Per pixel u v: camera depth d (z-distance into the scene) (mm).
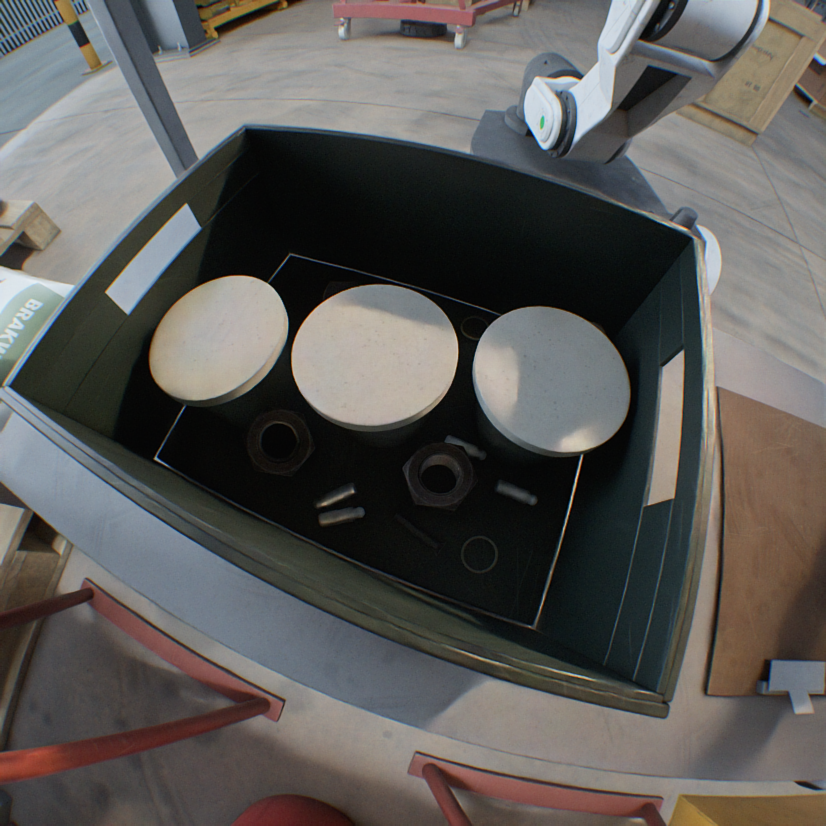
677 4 245
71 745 195
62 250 862
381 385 233
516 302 345
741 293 824
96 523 284
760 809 331
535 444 220
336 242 358
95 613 497
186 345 244
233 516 201
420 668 254
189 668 469
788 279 873
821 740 203
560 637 211
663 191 991
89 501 292
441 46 1508
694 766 211
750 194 1063
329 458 305
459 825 302
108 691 446
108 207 936
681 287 211
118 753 228
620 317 304
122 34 246
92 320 199
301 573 127
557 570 267
